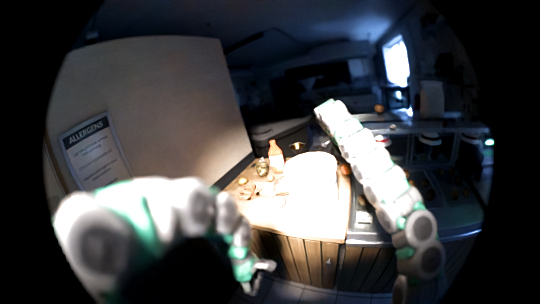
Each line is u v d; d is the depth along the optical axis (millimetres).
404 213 258
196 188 198
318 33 3156
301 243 719
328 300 875
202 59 982
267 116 8437
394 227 261
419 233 204
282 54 5120
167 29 1334
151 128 703
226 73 1212
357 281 698
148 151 689
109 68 441
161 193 151
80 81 314
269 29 2470
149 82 665
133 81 579
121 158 549
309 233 625
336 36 3506
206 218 202
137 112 624
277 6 1621
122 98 540
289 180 645
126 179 566
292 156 1918
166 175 780
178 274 732
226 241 265
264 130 1622
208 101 1060
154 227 125
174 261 735
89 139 398
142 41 568
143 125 660
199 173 988
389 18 1856
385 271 557
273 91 7741
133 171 609
